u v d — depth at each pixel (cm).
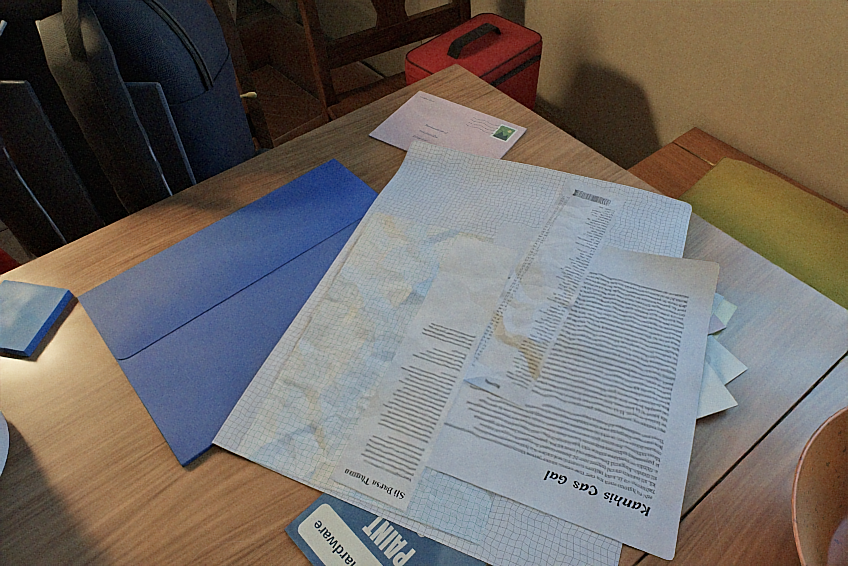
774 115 107.8
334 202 68.2
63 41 61.2
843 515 43.6
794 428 49.4
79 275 63.5
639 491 46.2
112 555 45.2
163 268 62.9
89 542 45.9
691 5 110.1
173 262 63.3
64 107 71.0
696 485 46.7
